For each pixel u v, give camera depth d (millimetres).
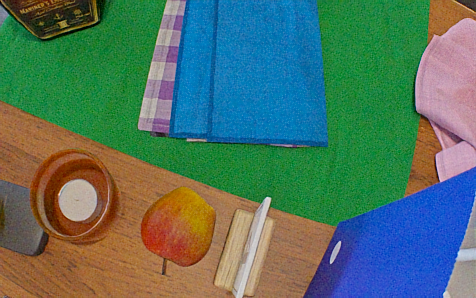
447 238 143
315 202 352
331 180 359
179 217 283
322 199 353
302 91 379
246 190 352
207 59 385
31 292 308
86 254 325
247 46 391
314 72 390
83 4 351
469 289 206
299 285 329
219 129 361
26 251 303
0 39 388
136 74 382
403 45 415
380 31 419
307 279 331
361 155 369
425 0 443
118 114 367
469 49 418
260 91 376
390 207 232
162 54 388
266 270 332
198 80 377
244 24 400
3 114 362
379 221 234
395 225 203
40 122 362
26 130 358
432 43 400
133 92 376
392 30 421
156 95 373
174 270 327
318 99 381
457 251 128
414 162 371
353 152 369
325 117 377
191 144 362
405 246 178
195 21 400
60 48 388
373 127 379
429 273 142
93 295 314
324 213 349
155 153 358
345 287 225
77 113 366
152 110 368
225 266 306
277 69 385
